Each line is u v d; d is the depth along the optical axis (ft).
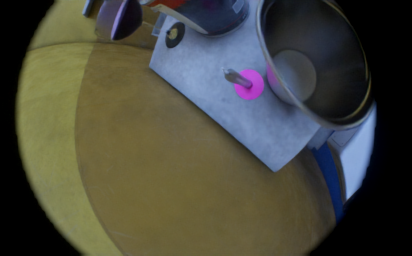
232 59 0.601
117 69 0.856
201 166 0.426
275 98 0.487
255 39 0.478
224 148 0.586
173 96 0.858
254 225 0.230
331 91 0.168
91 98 0.420
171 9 0.339
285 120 0.464
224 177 0.416
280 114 0.480
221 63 0.653
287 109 0.450
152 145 0.411
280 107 0.475
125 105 0.522
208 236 0.184
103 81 0.595
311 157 1.369
